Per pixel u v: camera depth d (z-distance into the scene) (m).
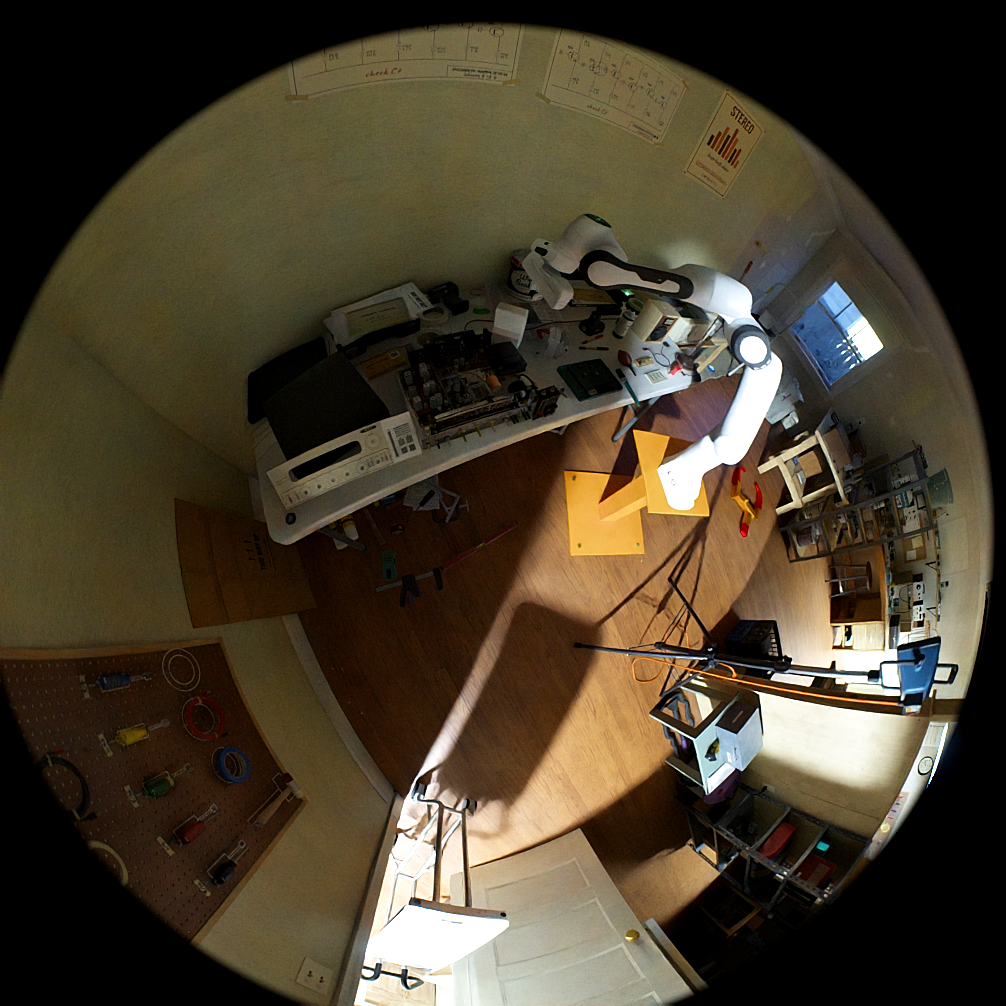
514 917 0.516
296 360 0.753
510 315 0.726
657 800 1.178
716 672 1.219
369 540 1.409
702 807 0.956
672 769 1.241
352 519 1.384
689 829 1.089
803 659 1.496
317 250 0.500
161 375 0.469
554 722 1.290
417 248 0.664
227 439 0.972
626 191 0.512
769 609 1.555
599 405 0.838
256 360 0.745
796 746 0.544
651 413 1.773
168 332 0.373
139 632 0.343
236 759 0.441
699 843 0.922
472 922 0.286
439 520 1.448
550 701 1.315
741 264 0.917
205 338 0.509
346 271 0.633
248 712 0.612
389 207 0.464
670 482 0.919
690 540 1.587
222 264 0.335
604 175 0.441
